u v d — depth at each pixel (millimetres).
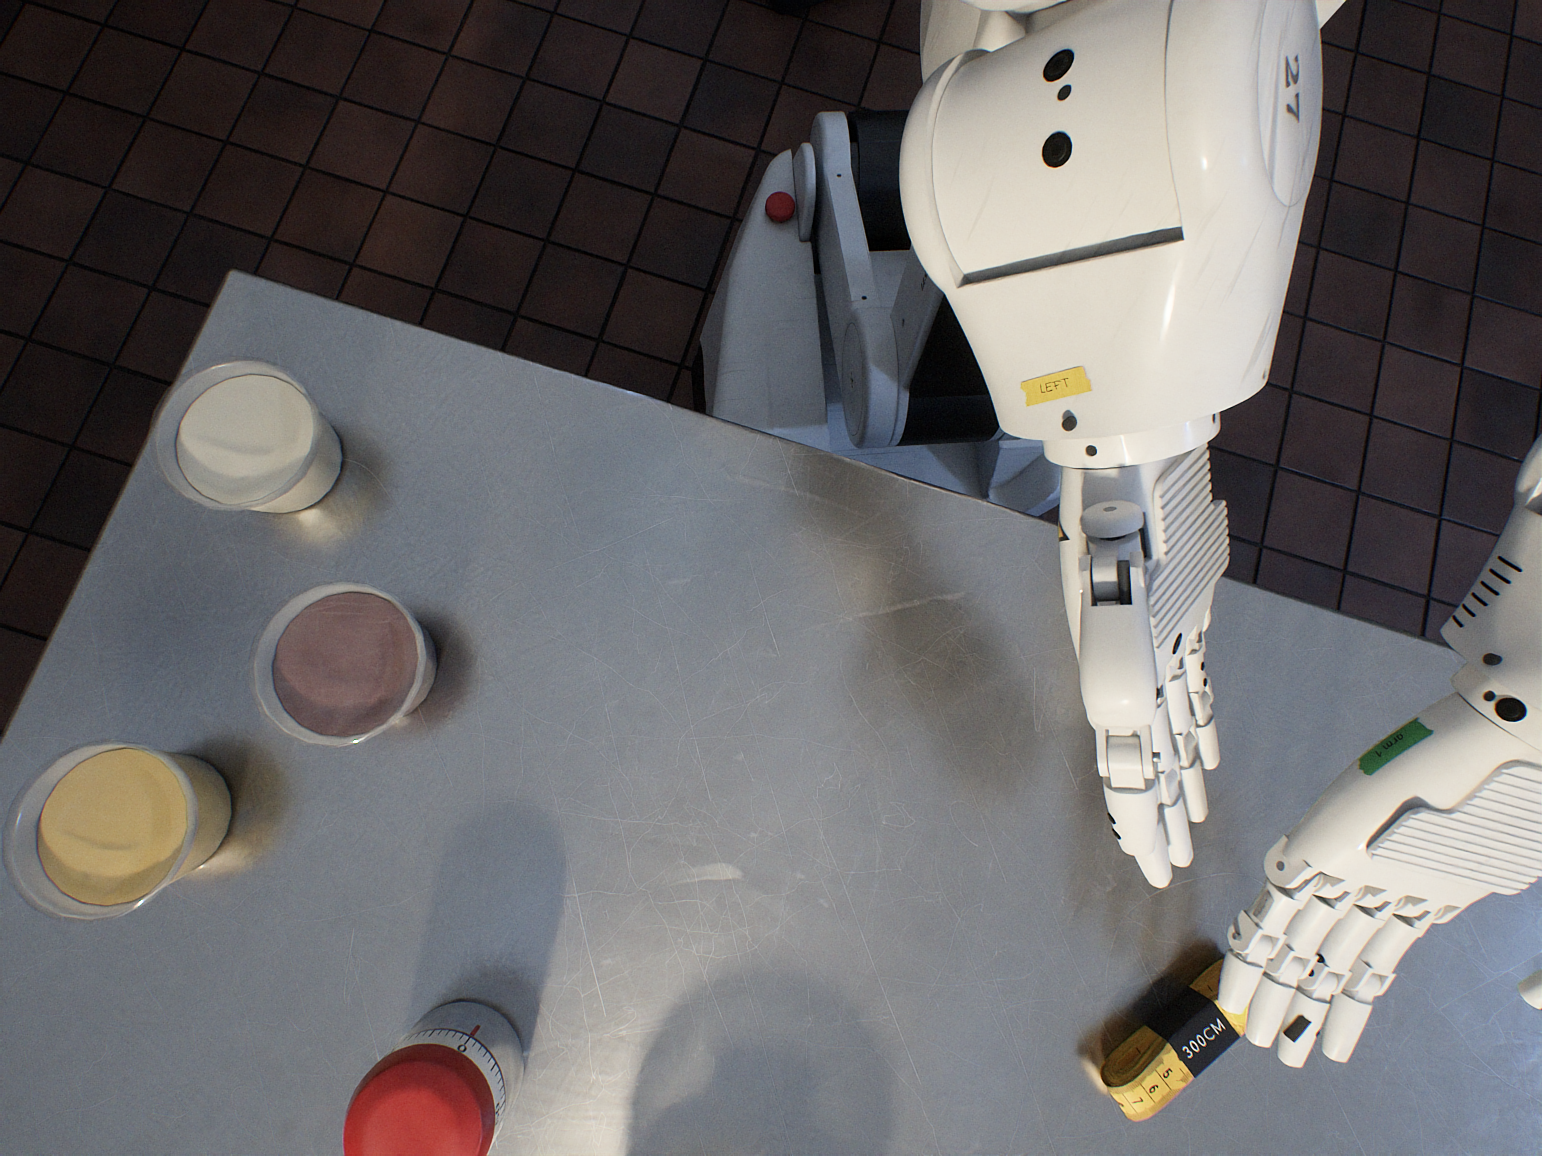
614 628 410
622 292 1414
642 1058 375
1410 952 400
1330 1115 385
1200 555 268
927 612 420
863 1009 383
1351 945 321
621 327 1402
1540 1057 394
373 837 387
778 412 986
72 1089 361
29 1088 360
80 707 391
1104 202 200
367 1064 369
